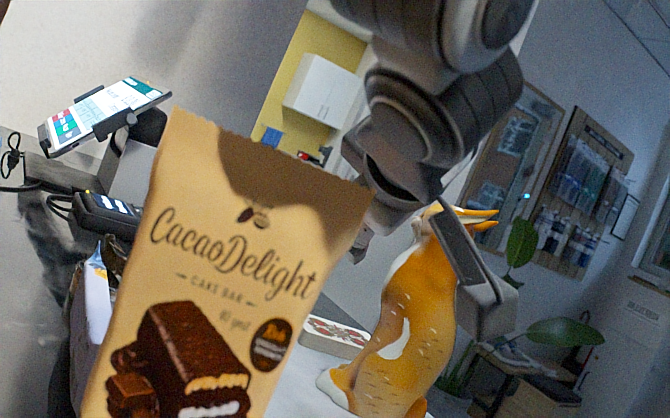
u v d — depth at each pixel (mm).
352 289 3492
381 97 201
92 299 313
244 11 1095
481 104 195
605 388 3420
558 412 3008
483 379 3646
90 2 942
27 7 887
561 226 3404
